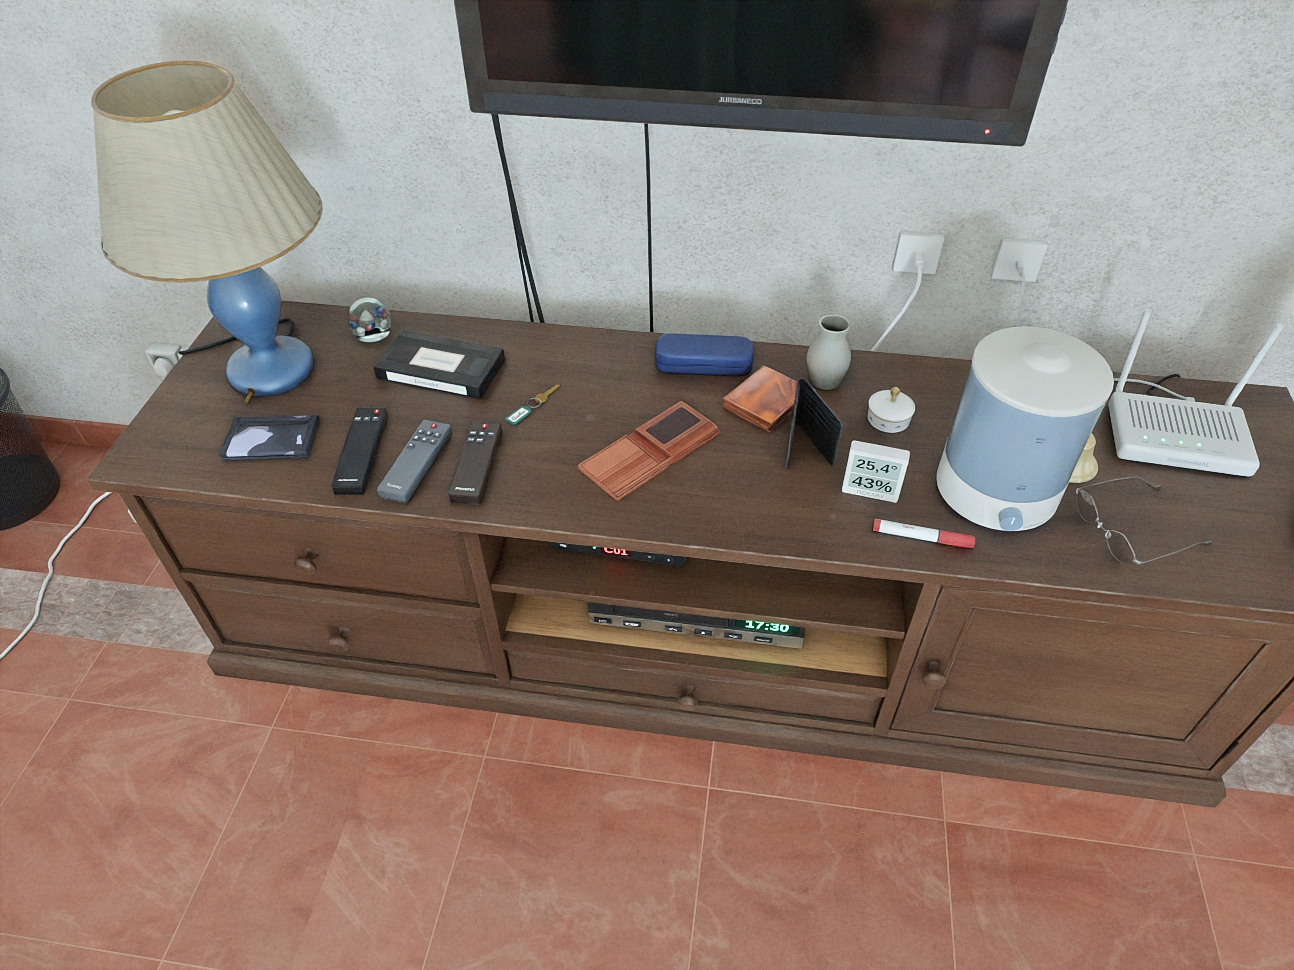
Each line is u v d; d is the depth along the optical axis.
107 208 1.240
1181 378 1.521
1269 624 1.256
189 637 1.838
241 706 1.732
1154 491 1.349
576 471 1.386
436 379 1.495
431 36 1.397
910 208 1.482
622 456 1.398
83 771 1.645
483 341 1.601
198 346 1.597
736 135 1.438
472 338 1.607
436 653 1.633
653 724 1.665
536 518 1.322
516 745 1.674
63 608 1.888
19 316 1.952
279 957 1.433
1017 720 1.533
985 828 1.563
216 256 1.242
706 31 1.203
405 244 1.676
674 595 1.443
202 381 1.534
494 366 1.524
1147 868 1.516
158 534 1.498
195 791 1.618
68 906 1.487
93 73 1.524
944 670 1.461
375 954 1.435
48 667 1.793
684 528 1.307
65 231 1.770
